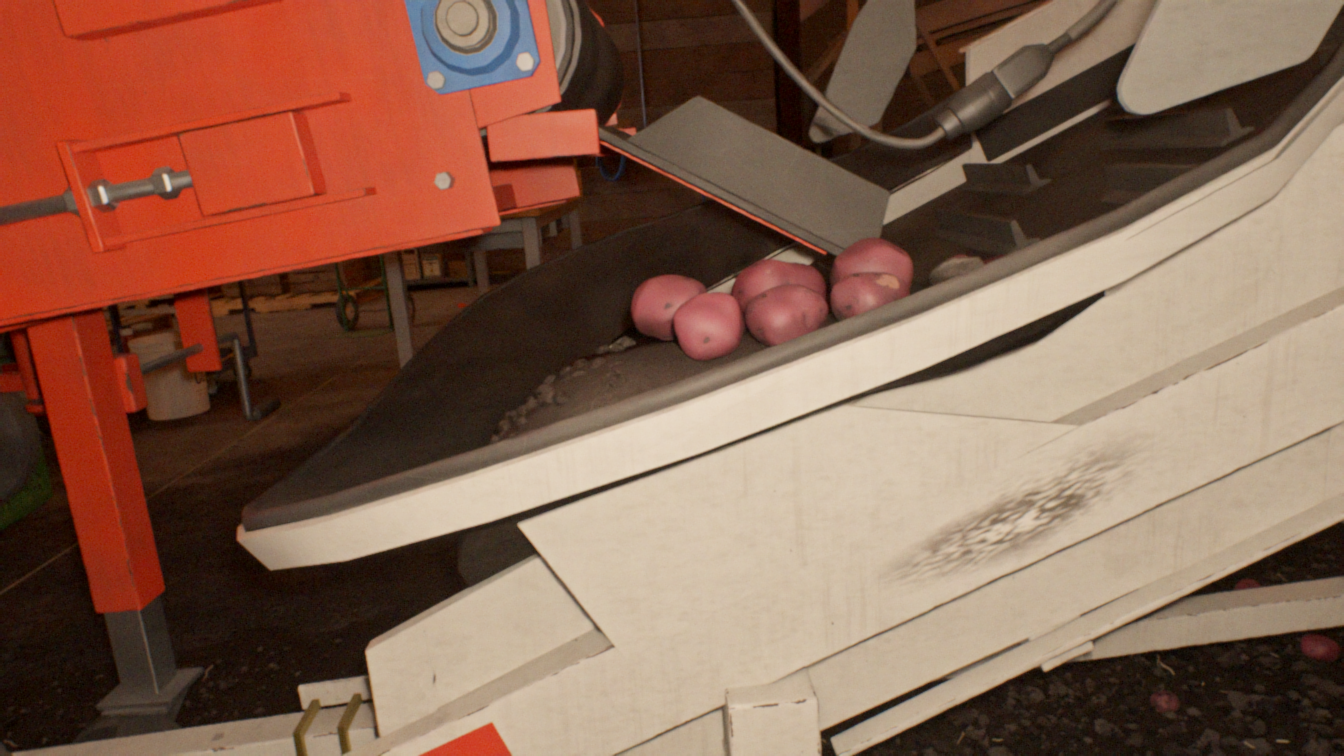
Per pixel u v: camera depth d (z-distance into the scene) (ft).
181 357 5.422
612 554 2.593
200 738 4.126
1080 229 2.089
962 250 4.417
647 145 3.221
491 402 4.681
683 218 6.676
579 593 2.615
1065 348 2.878
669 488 2.555
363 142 3.157
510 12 2.945
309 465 3.795
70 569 8.778
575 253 6.734
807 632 2.700
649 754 3.143
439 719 2.759
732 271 5.921
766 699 2.658
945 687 3.117
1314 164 2.780
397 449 3.967
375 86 3.112
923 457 2.569
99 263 3.281
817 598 2.676
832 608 2.686
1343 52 2.495
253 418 6.308
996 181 5.235
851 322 1.987
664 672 2.708
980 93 2.708
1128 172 3.814
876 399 2.887
